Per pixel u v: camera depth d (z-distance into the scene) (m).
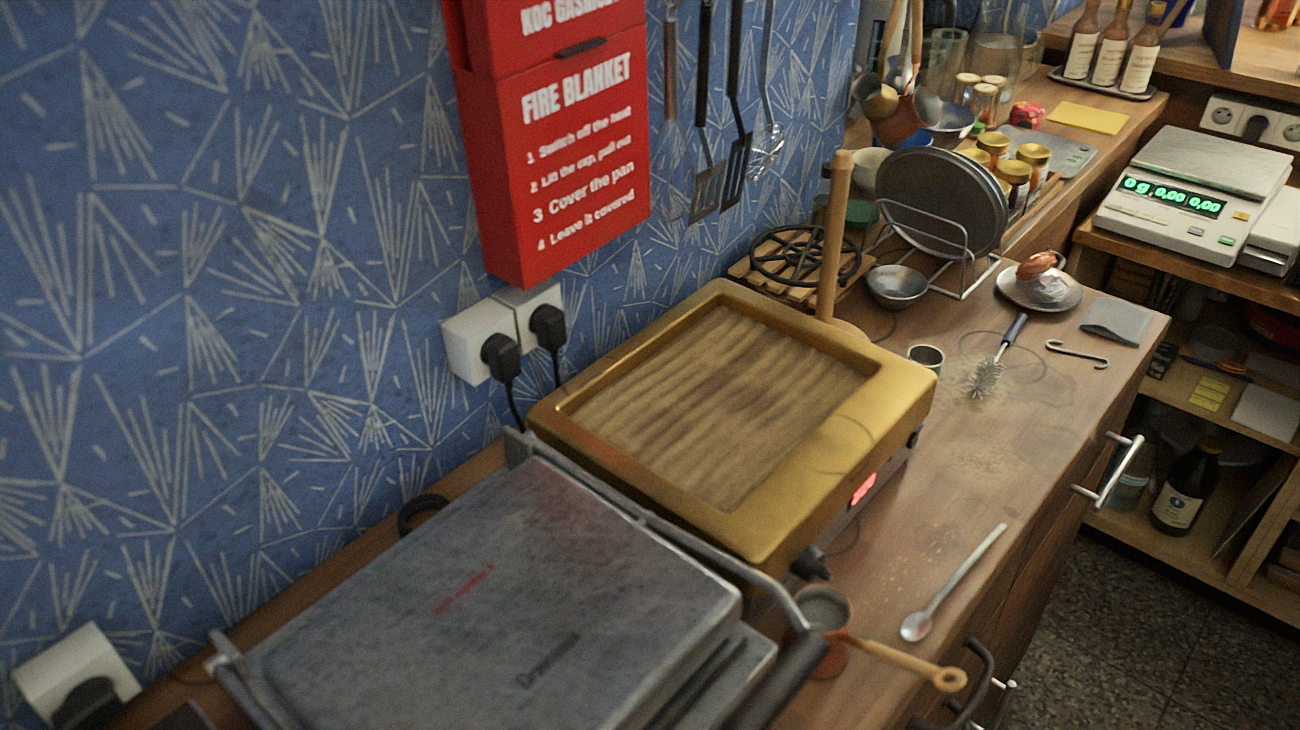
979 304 1.278
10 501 0.674
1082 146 1.613
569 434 0.909
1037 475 1.017
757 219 1.359
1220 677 1.810
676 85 0.987
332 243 0.798
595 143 0.914
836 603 0.826
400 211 0.841
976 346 1.203
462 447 1.050
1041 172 1.479
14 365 0.637
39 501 0.691
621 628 0.701
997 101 1.692
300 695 0.664
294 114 0.721
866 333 1.231
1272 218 1.527
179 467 0.773
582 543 0.768
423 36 0.782
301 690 0.666
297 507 0.893
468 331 0.928
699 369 1.020
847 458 0.872
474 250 0.934
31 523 0.693
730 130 1.205
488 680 0.668
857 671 0.830
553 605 0.719
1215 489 2.020
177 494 0.782
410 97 0.798
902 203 1.351
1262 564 1.856
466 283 0.945
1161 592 1.973
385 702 0.656
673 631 0.697
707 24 0.991
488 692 0.661
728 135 1.206
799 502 0.830
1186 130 1.744
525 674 0.671
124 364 0.698
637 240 1.146
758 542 0.794
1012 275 1.310
